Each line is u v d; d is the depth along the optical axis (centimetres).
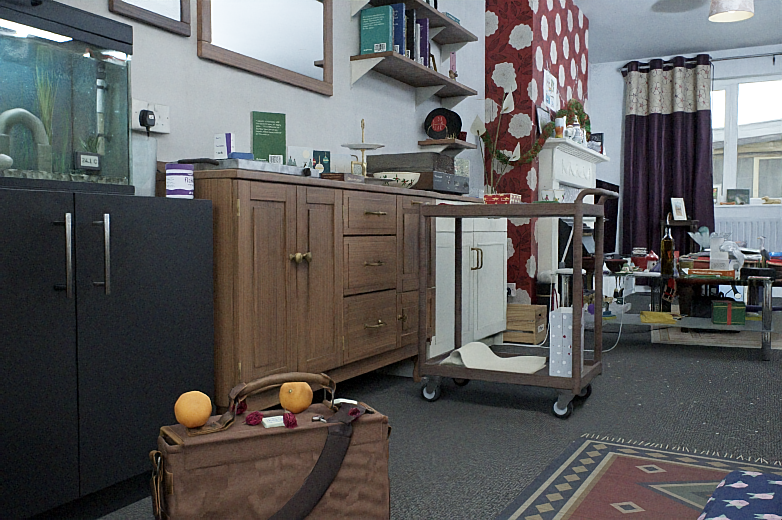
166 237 168.5
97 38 155.1
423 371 262.7
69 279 140.1
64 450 144.9
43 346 140.2
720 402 264.9
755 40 660.4
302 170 220.9
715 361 347.5
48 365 141.3
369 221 246.7
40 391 139.8
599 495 170.7
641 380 303.5
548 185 470.1
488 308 370.0
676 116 702.5
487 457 200.7
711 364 339.7
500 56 466.1
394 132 358.7
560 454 203.4
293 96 281.7
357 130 326.2
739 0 459.0
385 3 332.2
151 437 165.6
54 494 143.1
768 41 663.9
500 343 397.0
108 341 154.1
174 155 225.7
